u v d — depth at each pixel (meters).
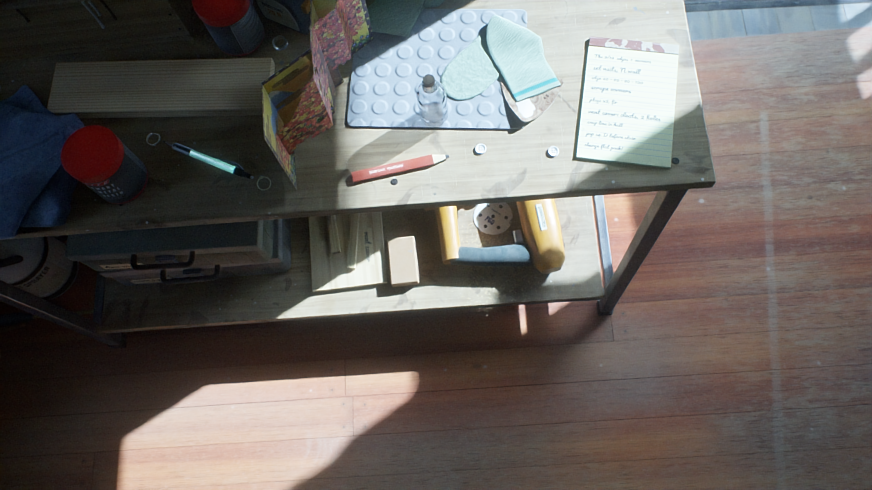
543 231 1.681
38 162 1.067
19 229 1.061
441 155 1.050
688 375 1.775
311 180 1.056
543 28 1.109
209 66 1.102
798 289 1.822
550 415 1.767
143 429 1.816
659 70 1.071
